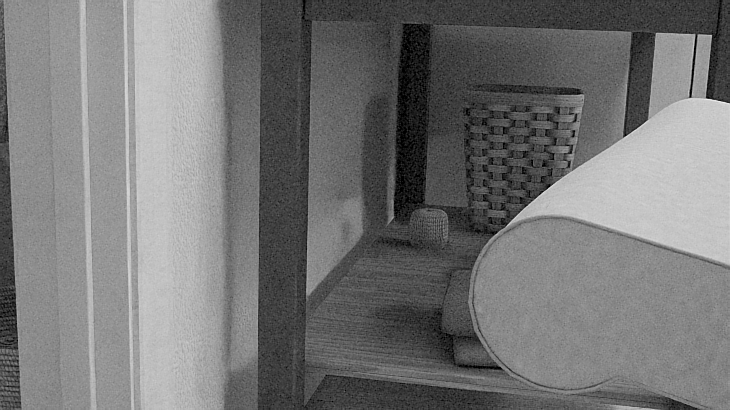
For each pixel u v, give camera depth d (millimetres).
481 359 1176
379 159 2181
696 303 226
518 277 242
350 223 1904
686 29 991
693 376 229
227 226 1161
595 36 2238
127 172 872
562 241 236
